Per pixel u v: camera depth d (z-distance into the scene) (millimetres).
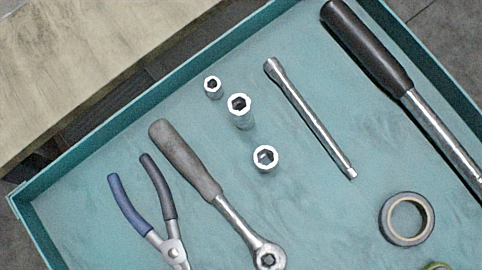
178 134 494
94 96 494
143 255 482
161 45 498
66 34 508
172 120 515
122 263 482
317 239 469
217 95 502
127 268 481
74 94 489
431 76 488
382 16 498
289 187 485
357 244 464
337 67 511
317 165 487
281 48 522
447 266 431
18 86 499
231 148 501
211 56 508
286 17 531
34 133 483
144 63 506
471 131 479
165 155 490
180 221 487
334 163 486
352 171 472
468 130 480
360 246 463
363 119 494
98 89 488
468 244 452
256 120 505
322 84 508
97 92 491
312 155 490
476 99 1305
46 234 492
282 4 512
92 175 509
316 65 514
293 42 523
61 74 497
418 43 467
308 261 465
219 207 471
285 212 479
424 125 468
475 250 449
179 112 516
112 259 484
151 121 517
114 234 491
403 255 457
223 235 480
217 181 494
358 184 479
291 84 497
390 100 496
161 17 500
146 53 493
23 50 510
